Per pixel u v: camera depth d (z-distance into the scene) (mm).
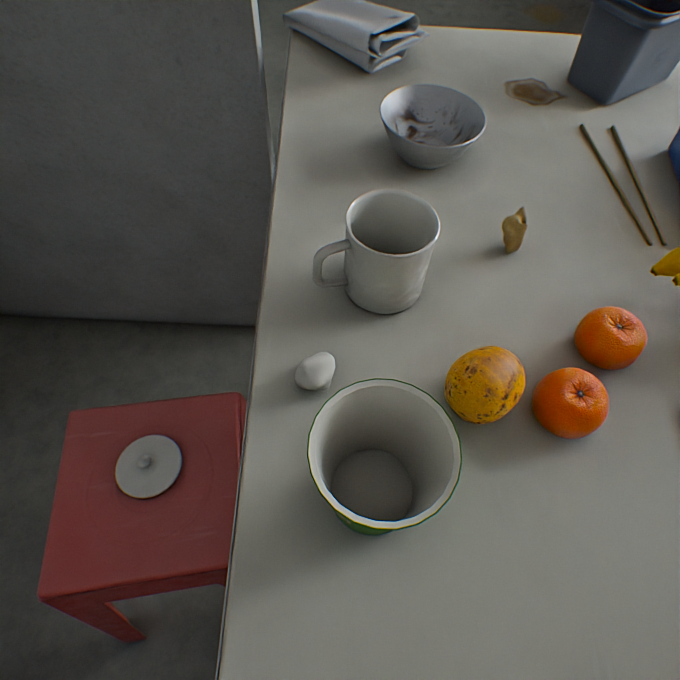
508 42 824
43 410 1180
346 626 337
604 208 600
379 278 438
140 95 776
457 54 791
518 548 372
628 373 467
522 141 668
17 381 1218
